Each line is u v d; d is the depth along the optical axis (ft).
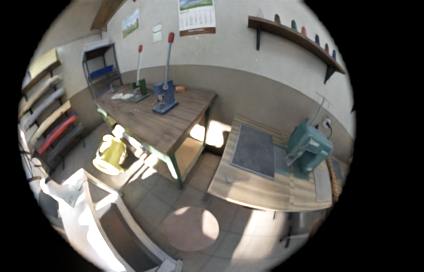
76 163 3.117
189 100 2.255
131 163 3.832
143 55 3.030
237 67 1.899
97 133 5.480
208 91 2.736
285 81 1.337
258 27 0.891
